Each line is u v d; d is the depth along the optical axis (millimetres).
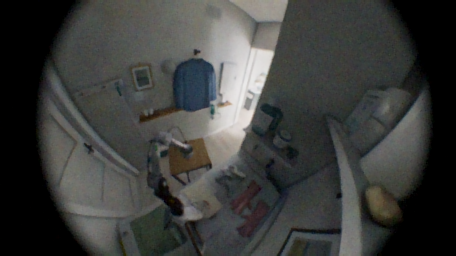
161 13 364
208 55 1009
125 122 644
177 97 962
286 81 423
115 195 342
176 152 704
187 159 685
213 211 429
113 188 366
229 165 719
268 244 208
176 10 423
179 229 270
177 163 629
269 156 696
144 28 359
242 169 740
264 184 648
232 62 1352
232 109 2183
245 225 374
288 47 337
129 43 345
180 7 422
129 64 445
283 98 471
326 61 242
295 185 528
